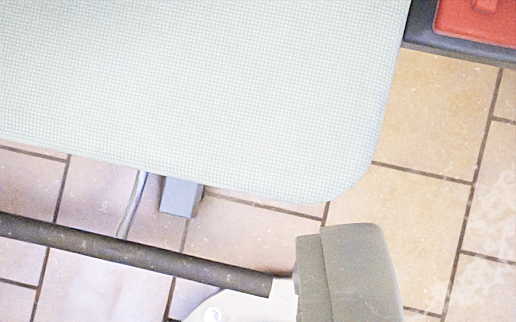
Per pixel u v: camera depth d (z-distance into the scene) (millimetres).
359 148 330
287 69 330
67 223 1278
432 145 1231
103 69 337
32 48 339
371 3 328
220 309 1208
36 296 1281
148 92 335
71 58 338
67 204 1278
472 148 1226
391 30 330
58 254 1279
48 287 1279
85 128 338
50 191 1281
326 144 329
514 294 1220
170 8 335
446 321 1228
